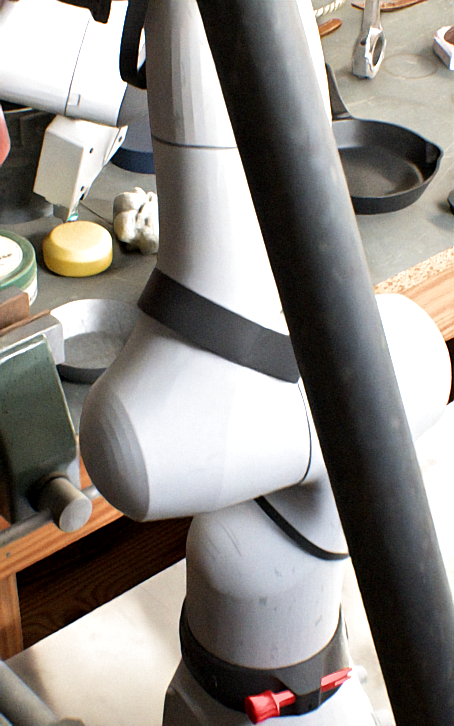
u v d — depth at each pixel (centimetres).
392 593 50.8
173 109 100.0
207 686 121.8
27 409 130.6
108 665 138.4
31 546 152.7
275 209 47.6
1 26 136.1
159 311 104.8
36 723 81.4
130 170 181.5
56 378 131.9
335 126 184.1
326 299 48.1
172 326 104.1
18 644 161.4
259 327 103.3
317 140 47.1
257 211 48.4
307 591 116.2
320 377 49.0
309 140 46.9
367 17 193.8
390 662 51.9
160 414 104.3
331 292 48.0
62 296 163.4
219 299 103.1
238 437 105.4
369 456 49.5
